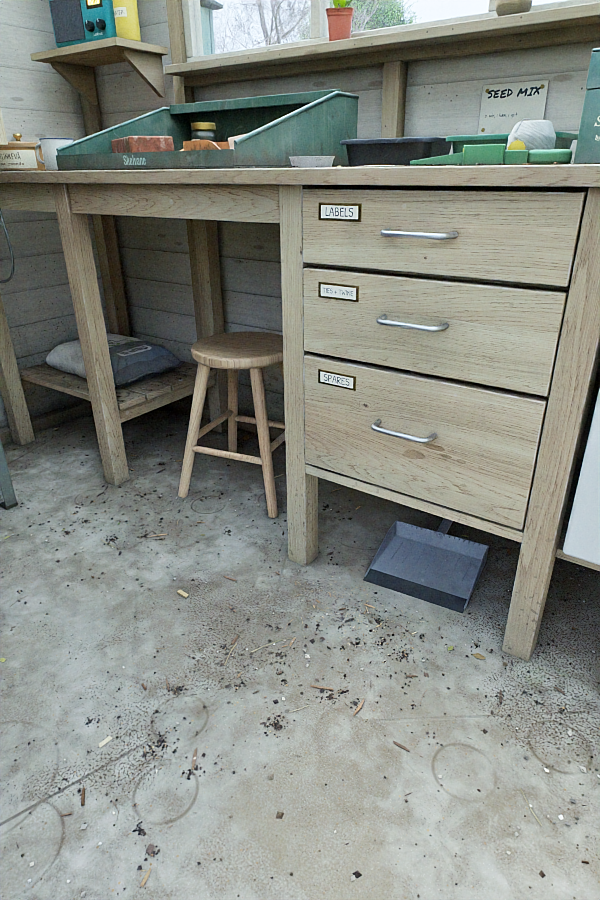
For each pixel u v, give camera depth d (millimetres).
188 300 2191
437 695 1086
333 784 931
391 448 1155
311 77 1602
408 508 1686
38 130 1982
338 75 1557
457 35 1262
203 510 1686
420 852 837
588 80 837
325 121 1326
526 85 1314
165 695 1092
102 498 1753
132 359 1900
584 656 1170
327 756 975
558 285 871
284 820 880
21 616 1290
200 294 1982
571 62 1257
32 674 1140
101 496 1764
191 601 1330
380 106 1521
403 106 1474
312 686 1105
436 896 786
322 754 979
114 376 1842
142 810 896
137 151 1342
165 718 1046
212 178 1149
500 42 1277
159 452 2036
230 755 979
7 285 2026
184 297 2197
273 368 2067
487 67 1351
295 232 1106
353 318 1096
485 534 1563
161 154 1222
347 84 1553
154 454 2022
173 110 1642
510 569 1426
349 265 1061
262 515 1659
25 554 1499
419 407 1084
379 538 1550
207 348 1604
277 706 1067
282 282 1166
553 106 1303
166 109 1638
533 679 1118
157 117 1622
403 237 941
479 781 933
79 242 1515
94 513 1676
